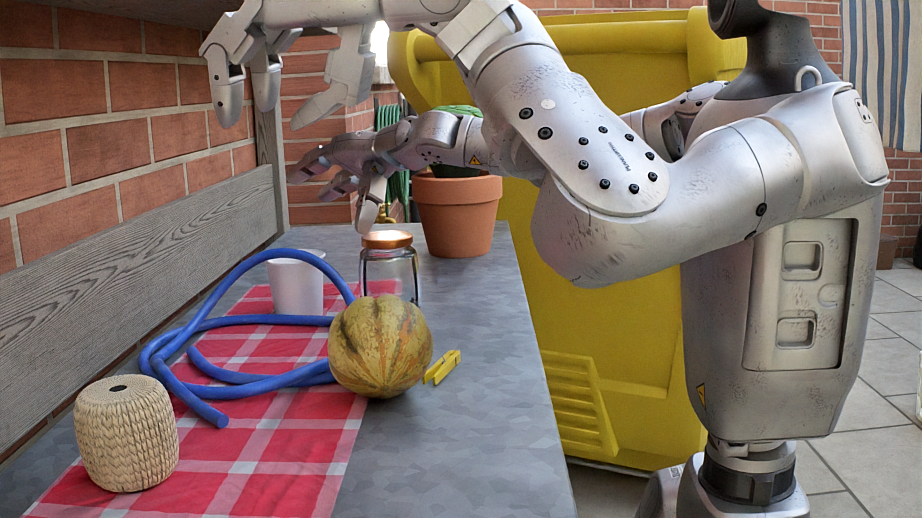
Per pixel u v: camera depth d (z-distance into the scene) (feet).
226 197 3.797
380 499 1.612
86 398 1.590
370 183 2.895
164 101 3.242
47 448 1.831
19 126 2.086
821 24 13.446
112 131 2.733
